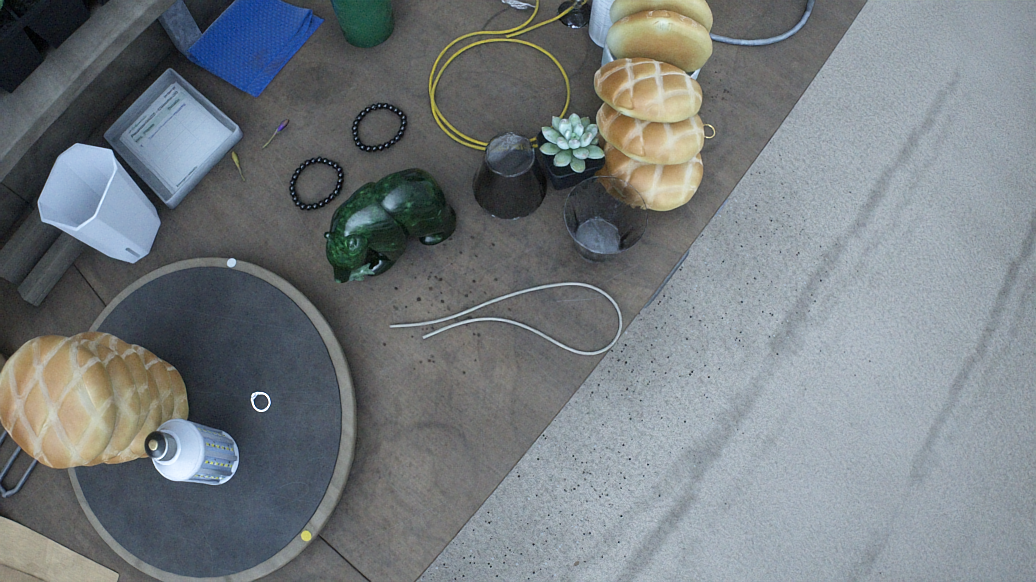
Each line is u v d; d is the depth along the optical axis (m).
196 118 0.827
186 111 0.831
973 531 1.472
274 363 0.691
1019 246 1.727
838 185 1.770
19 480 0.682
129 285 0.718
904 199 1.762
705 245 1.708
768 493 1.518
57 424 0.458
